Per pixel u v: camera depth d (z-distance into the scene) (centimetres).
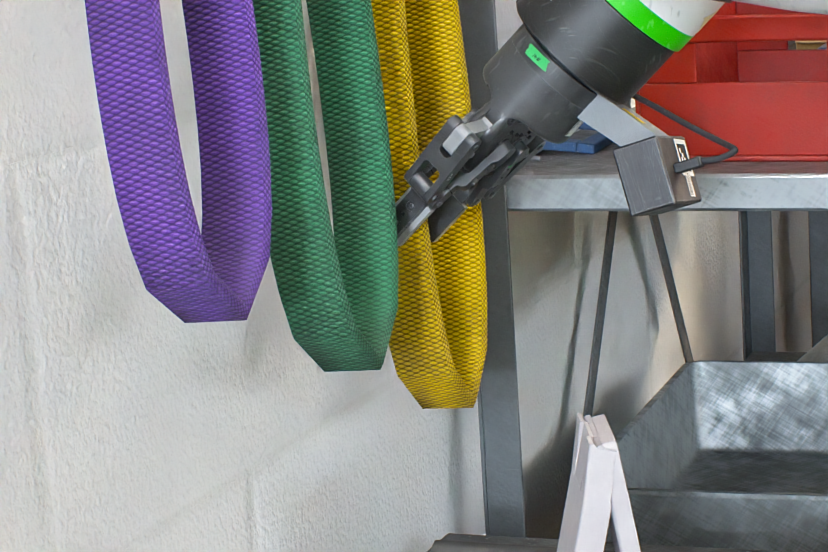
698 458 214.3
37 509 113.4
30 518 112.7
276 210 123.8
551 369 198.3
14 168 111.1
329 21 131.4
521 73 132.3
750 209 157.7
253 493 138.6
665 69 165.2
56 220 115.2
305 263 124.2
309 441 147.0
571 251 203.9
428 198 133.1
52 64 114.6
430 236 142.4
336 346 127.3
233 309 111.8
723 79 188.7
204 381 132.0
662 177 129.2
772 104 161.8
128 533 122.9
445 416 172.0
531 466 192.9
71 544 116.8
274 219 124.0
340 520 152.1
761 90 162.0
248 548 137.9
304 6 145.6
